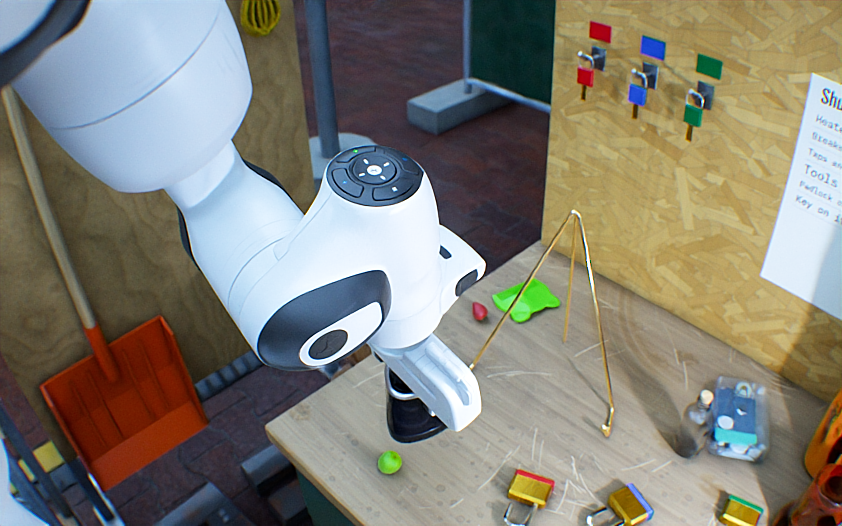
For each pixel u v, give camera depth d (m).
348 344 0.495
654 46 0.799
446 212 2.862
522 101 3.286
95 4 0.216
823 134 0.670
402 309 0.543
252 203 0.503
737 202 0.814
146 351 1.519
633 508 0.709
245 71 0.311
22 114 1.042
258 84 1.452
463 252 0.611
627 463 0.780
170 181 0.312
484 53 3.315
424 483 0.777
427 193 0.477
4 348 1.248
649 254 0.974
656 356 0.921
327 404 0.882
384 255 0.477
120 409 1.522
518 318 0.990
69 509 1.525
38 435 1.941
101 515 1.665
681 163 0.857
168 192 0.464
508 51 3.168
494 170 3.138
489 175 3.102
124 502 1.751
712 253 0.882
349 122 3.625
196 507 1.678
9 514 0.291
